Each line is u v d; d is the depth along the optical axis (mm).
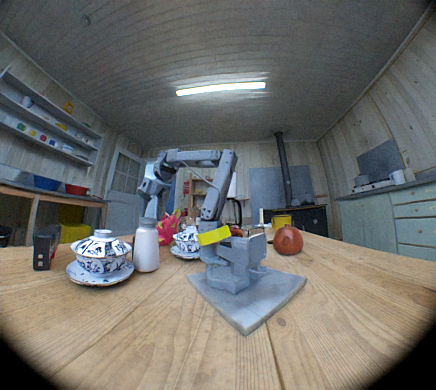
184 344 63
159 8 733
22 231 697
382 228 733
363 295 76
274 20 813
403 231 515
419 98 534
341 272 142
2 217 525
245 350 57
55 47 758
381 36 588
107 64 1151
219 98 1827
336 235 1917
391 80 803
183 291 152
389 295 55
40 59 796
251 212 2443
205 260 207
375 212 850
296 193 2421
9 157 667
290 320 83
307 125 2297
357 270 129
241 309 105
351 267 144
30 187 666
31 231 608
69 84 1267
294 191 2443
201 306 121
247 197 2594
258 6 723
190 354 54
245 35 988
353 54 890
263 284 154
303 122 2220
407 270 68
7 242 427
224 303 117
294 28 847
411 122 672
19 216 687
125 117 2138
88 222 1654
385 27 497
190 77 1482
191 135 2812
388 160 1011
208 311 112
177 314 103
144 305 108
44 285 73
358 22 592
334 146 2140
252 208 2468
